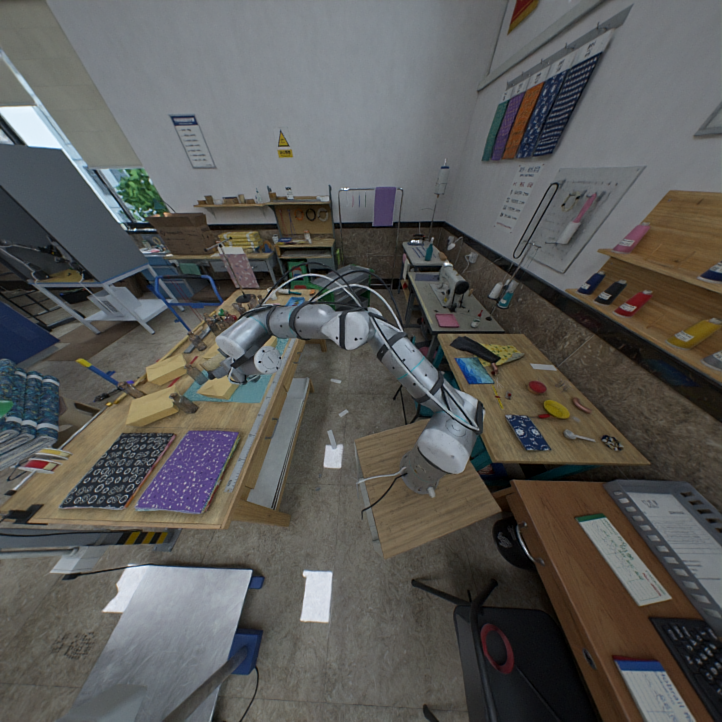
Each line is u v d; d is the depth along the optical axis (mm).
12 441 1028
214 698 769
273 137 2292
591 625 499
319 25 1782
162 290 3297
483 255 1875
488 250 1800
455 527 642
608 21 942
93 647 903
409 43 1836
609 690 445
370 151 2355
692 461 683
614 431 835
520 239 1390
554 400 952
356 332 451
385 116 2157
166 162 2471
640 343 807
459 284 1484
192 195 2707
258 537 1169
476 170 2053
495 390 999
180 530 1193
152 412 846
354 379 2055
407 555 1104
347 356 2315
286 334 577
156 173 2550
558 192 1167
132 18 1781
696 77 692
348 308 2524
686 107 713
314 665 861
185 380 1057
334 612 965
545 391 954
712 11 661
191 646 855
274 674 847
